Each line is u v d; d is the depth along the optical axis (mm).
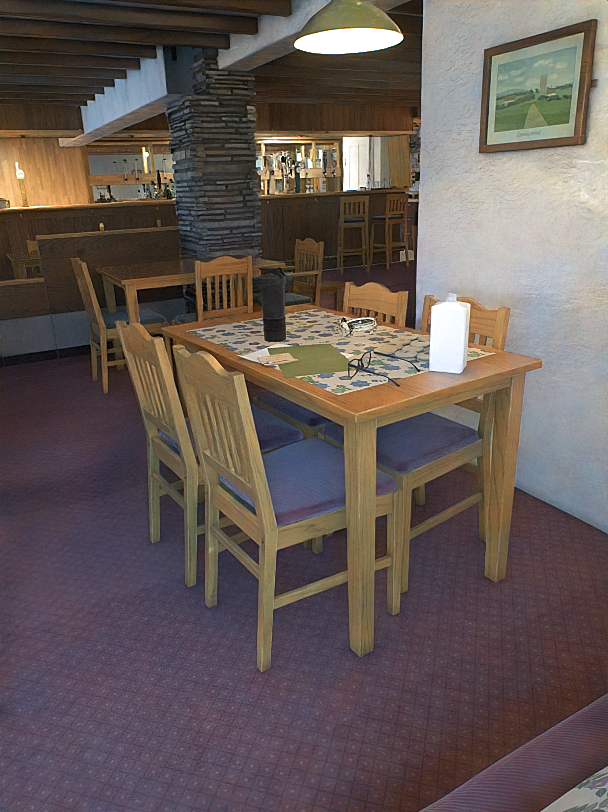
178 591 1985
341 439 2020
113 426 3405
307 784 1329
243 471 1531
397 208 8850
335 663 1661
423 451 1865
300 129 8151
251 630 1797
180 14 3497
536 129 2121
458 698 1532
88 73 4903
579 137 1968
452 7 2358
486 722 1461
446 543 2184
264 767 1372
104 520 2433
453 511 2015
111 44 4151
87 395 3944
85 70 4888
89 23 3668
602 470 2170
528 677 1587
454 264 2626
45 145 8452
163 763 1392
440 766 1357
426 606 1867
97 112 6183
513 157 2244
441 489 2565
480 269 2498
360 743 1420
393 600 1814
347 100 7940
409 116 8894
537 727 1442
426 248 2764
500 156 2296
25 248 7224
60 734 1478
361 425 1442
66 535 2337
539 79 2072
